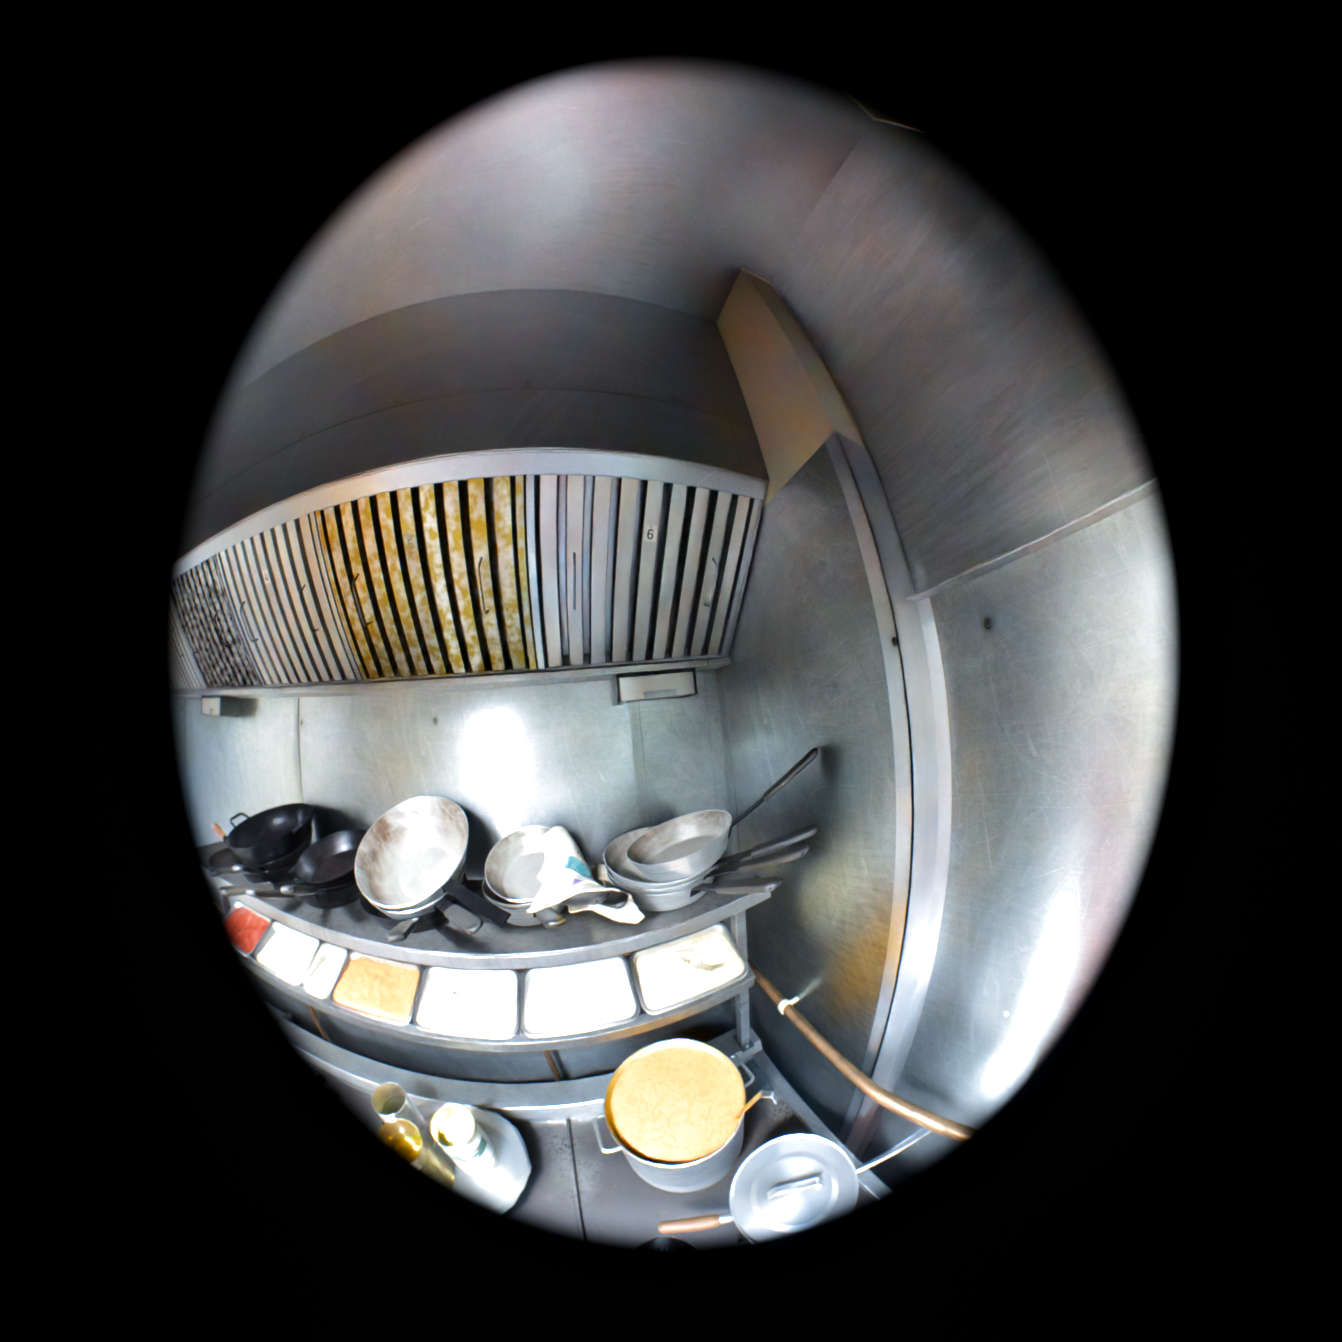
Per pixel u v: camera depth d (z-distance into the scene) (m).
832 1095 0.254
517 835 0.565
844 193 0.202
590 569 0.566
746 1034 0.493
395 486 0.331
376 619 0.422
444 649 0.550
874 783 0.368
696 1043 0.412
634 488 0.508
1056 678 0.161
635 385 0.502
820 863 0.465
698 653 0.759
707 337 0.635
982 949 0.182
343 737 0.467
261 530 0.182
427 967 0.360
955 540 0.295
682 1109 0.252
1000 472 0.203
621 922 0.428
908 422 0.326
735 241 0.423
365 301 0.233
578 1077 0.461
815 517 0.467
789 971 0.505
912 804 0.298
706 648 0.770
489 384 0.393
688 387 0.551
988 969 0.156
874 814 0.362
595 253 0.429
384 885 0.333
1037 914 0.118
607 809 0.707
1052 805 0.145
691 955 0.527
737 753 0.777
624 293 0.559
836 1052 0.274
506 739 0.653
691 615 0.739
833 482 0.416
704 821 0.649
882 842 0.340
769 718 0.638
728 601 0.708
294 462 0.209
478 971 0.393
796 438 0.483
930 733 0.338
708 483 0.540
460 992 0.335
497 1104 0.233
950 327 0.191
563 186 0.238
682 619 0.690
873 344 0.337
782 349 0.461
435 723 0.590
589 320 0.506
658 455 0.482
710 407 0.559
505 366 0.410
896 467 0.371
